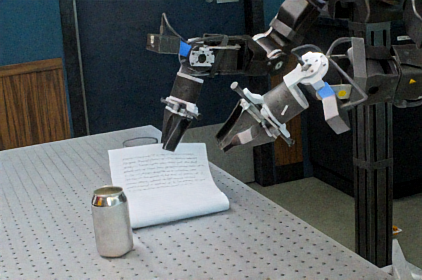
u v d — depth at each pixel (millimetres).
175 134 1473
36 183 1703
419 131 3428
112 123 3589
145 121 3651
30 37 3268
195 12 3627
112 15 3472
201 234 1324
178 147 1498
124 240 1240
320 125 3768
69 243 1325
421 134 3437
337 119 1059
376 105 1467
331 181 3807
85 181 1691
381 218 1534
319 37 3623
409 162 3444
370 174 1496
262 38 1611
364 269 1127
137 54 3561
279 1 3699
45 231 1392
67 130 3426
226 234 1315
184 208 1389
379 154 1495
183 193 1445
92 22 3443
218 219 1391
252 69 1544
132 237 1264
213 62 1460
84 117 3441
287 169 3919
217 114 3791
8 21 3214
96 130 3565
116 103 3575
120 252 1239
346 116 1083
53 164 1854
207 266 1187
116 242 1233
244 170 3919
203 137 3788
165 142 1471
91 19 3438
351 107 1065
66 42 3331
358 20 1437
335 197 3645
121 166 1454
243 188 1558
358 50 1133
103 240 1233
